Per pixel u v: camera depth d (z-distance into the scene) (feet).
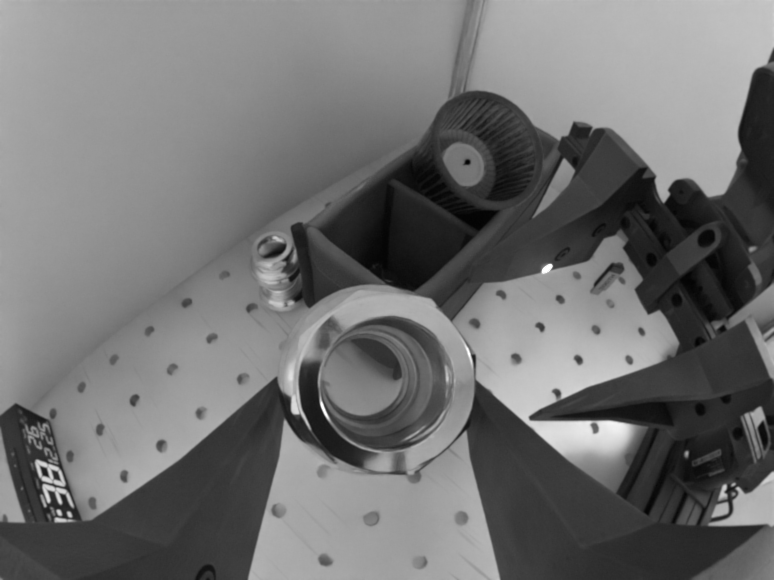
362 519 0.843
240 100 0.894
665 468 0.813
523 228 0.385
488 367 1.096
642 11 0.769
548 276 1.303
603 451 0.954
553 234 0.382
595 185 0.386
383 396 1.030
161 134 0.781
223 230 1.190
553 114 1.355
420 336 0.276
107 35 0.490
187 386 0.994
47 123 0.510
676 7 0.651
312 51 0.941
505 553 0.212
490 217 1.140
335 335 0.225
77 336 0.923
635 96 1.025
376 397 1.027
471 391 0.226
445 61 1.418
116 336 1.053
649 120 1.040
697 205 0.345
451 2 1.152
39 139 0.515
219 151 0.964
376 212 0.990
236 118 0.928
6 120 0.412
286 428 0.960
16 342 0.718
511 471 0.213
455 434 0.220
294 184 1.310
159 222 0.957
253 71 0.855
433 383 0.290
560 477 0.184
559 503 0.165
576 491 0.171
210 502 0.177
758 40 0.453
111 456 0.845
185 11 0.588
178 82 0.717
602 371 1.104
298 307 1.165
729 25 0.521
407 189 0.910
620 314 1.235
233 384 1.013
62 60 0.444
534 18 1.109
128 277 0.980
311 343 0.222
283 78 0.944
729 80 0.666
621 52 0.950
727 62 0.628
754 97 0.203
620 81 1.033
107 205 0.780
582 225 0.401
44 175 0.578
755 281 0.264
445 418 0.221
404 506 0.867
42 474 0.658
